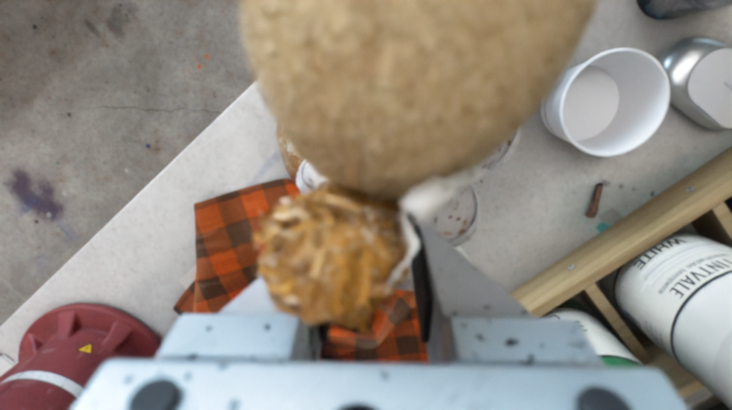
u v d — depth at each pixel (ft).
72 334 1.542
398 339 1.558
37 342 1.597
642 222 1.290
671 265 1.140
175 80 4.207
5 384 1.313
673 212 1.231
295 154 1.187
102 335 1.569
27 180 4.624
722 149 1.295
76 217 4.721
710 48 1.135
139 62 4.176
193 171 1.418
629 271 1.262
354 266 0.189
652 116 1.111
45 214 4.733
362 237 0.195
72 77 4.260
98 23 4.089
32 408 1.237
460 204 0.487
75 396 1.342
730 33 1.200
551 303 1.306
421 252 0.345
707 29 1.200
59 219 4.742
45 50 4.196
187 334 0.230
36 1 4.063
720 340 0.923
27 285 5.027
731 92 1.159
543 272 1.436
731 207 1.263
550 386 0.166
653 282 1.159
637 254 1.242
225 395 0.166
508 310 0.261
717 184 1.199
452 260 0.320
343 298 0.185
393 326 1.357
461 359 0.212
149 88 4.246
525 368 0.174
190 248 1.505
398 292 1.408
